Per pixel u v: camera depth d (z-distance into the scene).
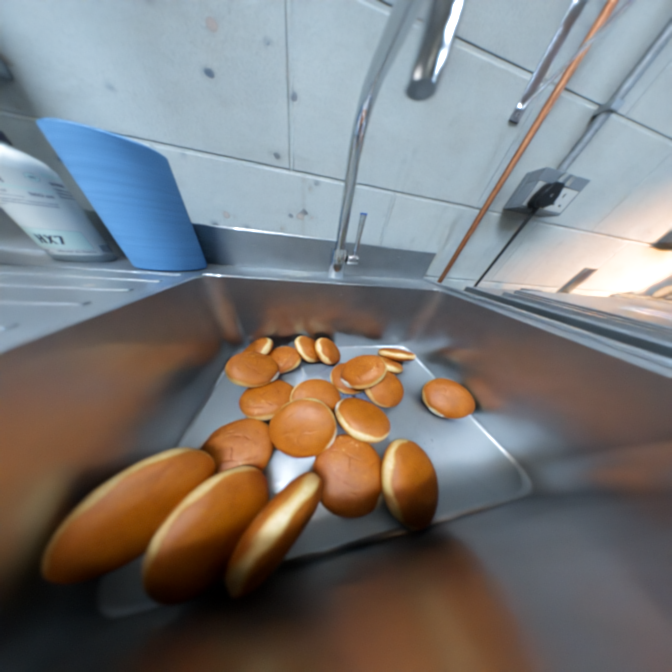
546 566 0.085
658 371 0.157
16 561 0.099
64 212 0.245
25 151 0.263
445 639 0.060
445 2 0.092
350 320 0.418
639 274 0.705
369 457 0.209
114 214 0.223
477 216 0.413
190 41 0.225
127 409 0.162
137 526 0.126
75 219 0.255
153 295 0.194
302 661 0.063
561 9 0.252
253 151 0.301
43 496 0.109
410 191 0.379
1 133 0.203
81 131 0.176
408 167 0.349
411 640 0.062
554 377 0.218
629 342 0.229
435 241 0.468
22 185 0.214
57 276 0.208
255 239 0.361
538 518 0.144
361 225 0.329
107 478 0.145
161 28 0.216
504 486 0.223
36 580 0.106
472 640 0.058
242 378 0.263
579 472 0.192
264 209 0.360
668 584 0.062
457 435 0.279
